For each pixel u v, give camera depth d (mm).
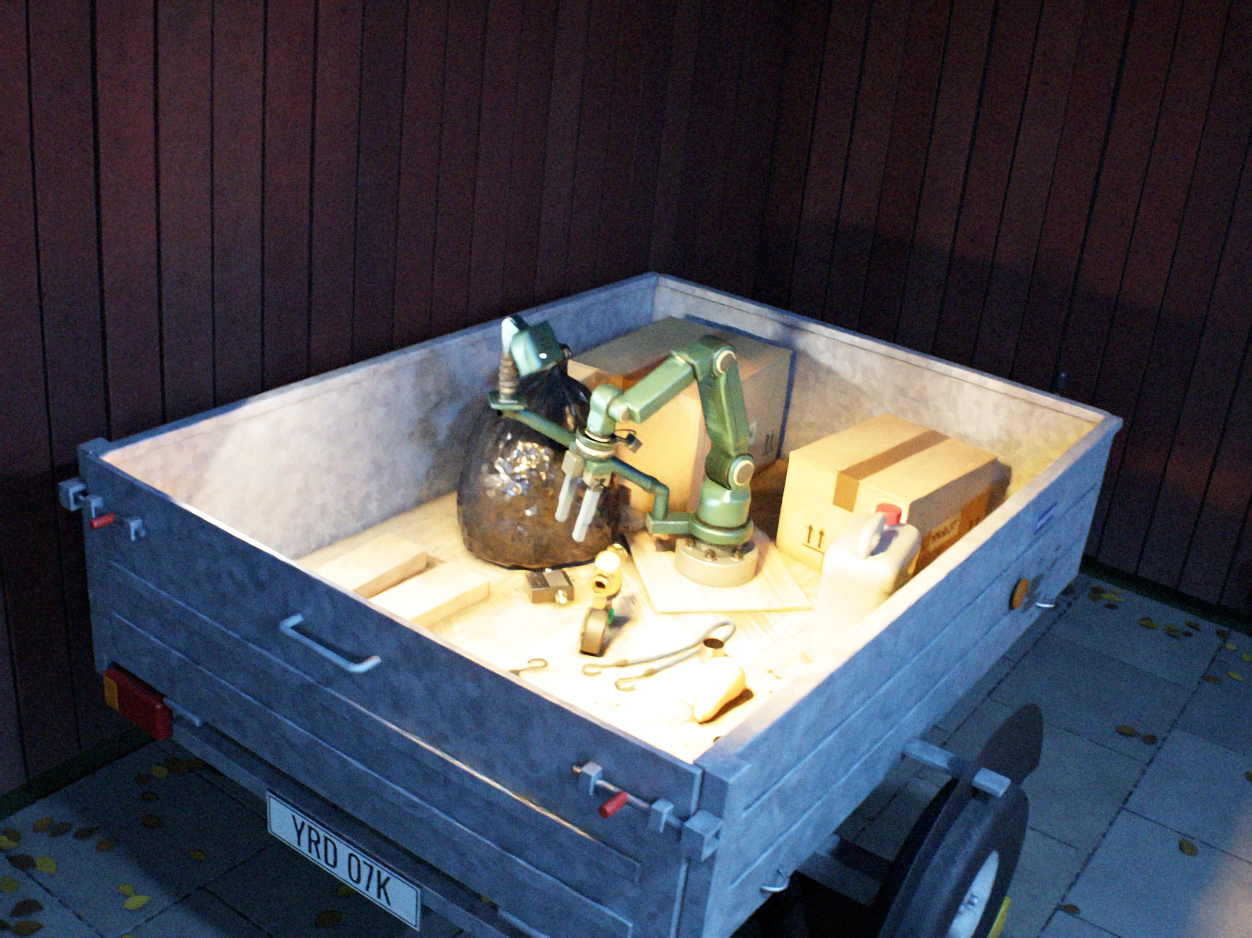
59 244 2169
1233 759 3017
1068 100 3438
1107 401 3614
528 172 3101
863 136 3804
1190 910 2534
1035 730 2244
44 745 2472
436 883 1821
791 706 1580
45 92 2054
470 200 2973
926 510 2481
